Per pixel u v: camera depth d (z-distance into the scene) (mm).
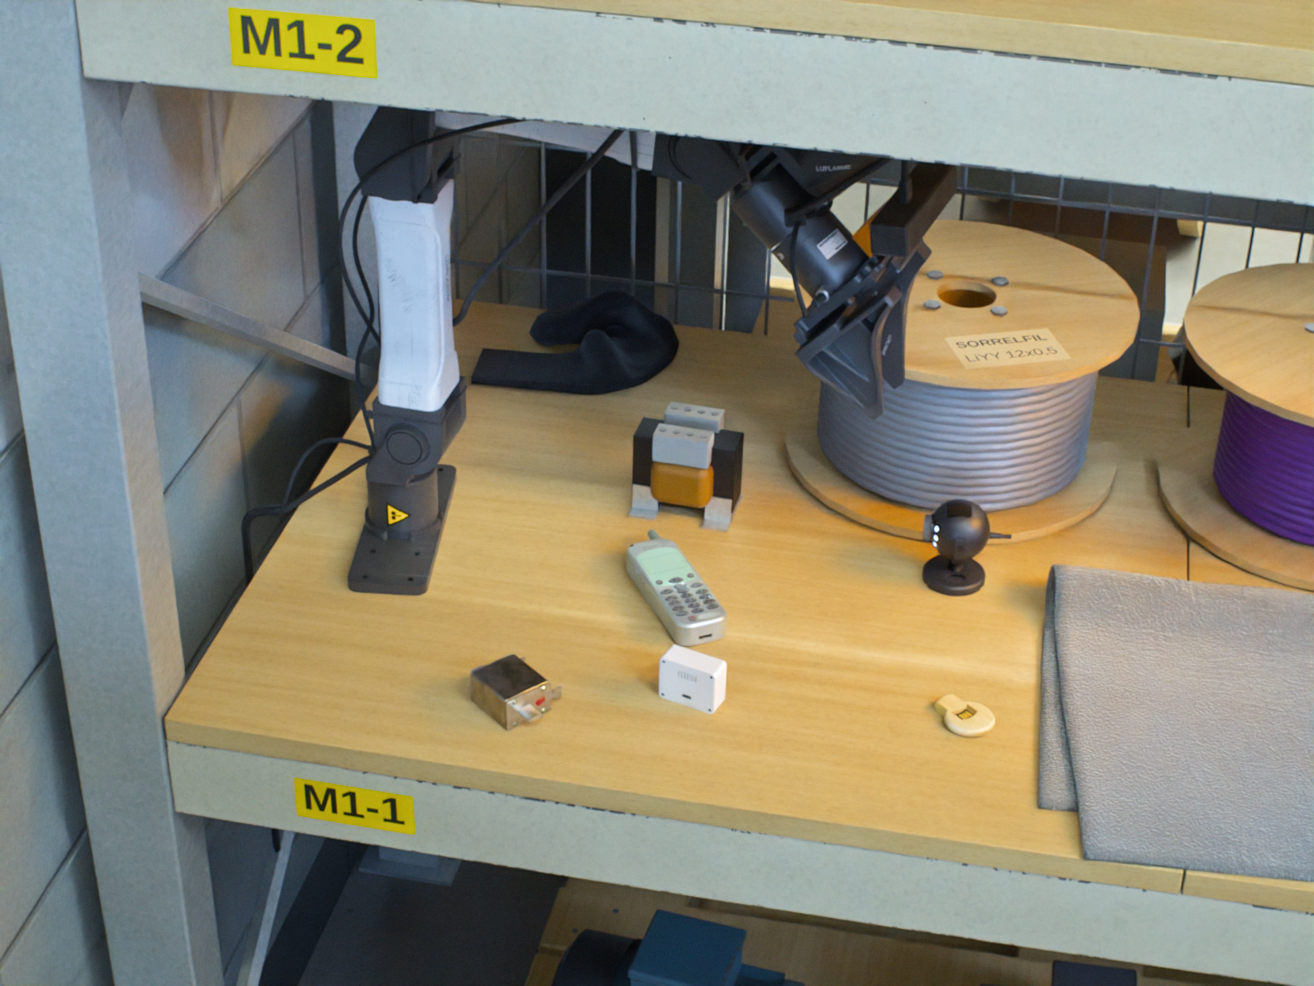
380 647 1830
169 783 1781
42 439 1615
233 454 2143
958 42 1315
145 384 1630
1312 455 1916
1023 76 1319
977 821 1659
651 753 1721
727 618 1876
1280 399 1866
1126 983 2140
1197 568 1954
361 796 1743
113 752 1769
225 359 2088
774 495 2042
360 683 1788
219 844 2242
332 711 1757
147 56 1434
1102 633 1847
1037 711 1775
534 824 1721
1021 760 1722
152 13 1417
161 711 1744
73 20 1429
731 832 1684
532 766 1704
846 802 1676
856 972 2407
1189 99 1304
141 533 1659
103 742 1766
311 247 2292
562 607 1884
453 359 1883
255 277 2140
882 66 1335
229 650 1822
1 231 1525
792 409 2177
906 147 1359
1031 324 1970
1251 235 2219
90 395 1584
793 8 1326
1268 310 2005
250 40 1412
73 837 1870
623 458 2092
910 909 1688
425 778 1718
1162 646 1835
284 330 2243
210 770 1764
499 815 1724
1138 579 1868
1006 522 1990
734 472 1969
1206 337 1957
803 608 1891
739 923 2470
